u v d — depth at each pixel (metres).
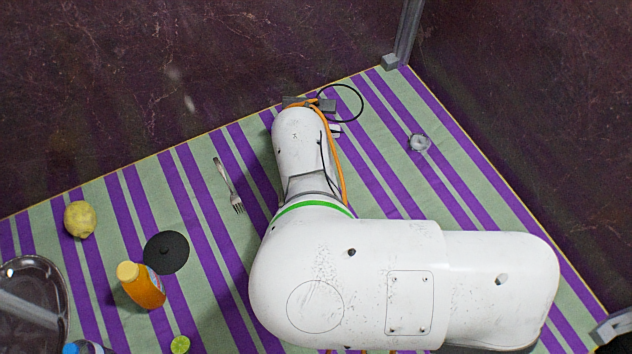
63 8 0.707
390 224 0.398
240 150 1.149
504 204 1.082
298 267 0.360
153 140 1.096
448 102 1.207
